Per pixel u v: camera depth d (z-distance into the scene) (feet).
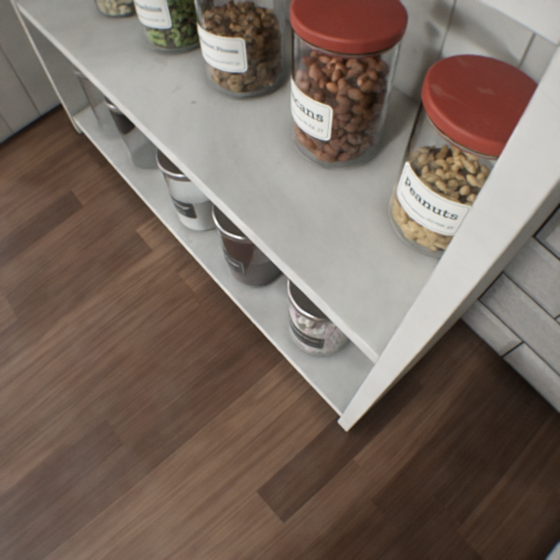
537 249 1.761
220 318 2.620
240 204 1.505
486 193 0.543
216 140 1.634
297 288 1.894
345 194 1.520
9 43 2.764
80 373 2.474
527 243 1.785
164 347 2.544
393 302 1.345
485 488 2.183
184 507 2.166
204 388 2.441
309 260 1.410
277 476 2.237
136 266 2.775
